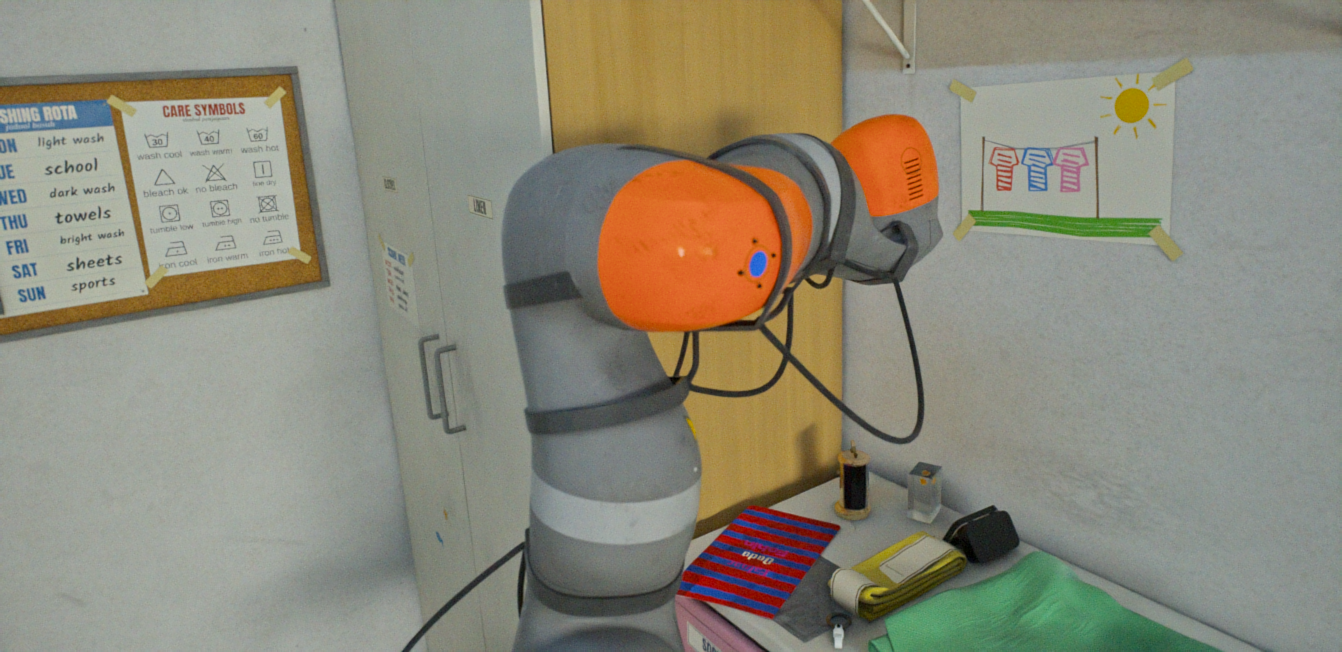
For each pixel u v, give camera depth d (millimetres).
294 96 1815
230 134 1758
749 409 1386
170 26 1671
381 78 1608
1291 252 904
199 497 1855
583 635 687
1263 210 919
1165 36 970
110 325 1700
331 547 2051
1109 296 1083
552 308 608
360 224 1959
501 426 1403
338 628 2097
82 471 1714
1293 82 874
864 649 1027
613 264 548
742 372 1362
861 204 761
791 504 1386
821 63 1345
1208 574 1039
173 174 1710
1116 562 1140
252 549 1941
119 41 1626
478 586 1686
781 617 1096
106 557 1767
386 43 1545
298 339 1922
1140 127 1010
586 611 664
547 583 661
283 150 1824
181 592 1866
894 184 847
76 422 1693
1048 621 1019
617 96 1138
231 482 1889
